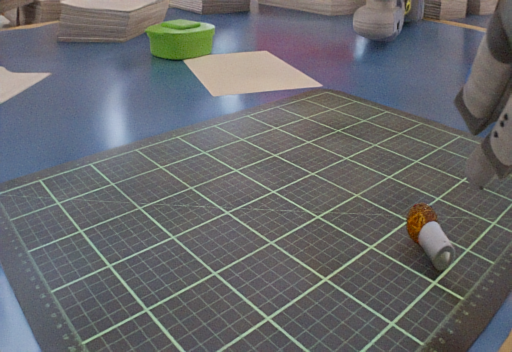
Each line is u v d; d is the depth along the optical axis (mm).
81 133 511
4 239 320
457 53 933
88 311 260
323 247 319
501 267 297
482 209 365
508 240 325
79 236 327
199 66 782
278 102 603
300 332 249
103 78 717
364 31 905
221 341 243
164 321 255
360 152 464
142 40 993
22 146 478
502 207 368
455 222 348
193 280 287
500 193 389
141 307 265
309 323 255
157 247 317
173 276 290
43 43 988
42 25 1230
